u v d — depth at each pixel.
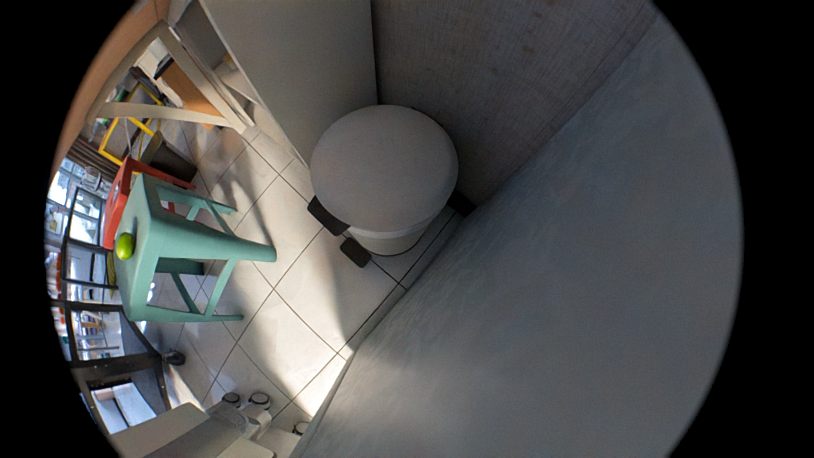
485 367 0.068
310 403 0.511
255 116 0.651
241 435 0.244
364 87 0.356
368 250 0.592
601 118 0.079
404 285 0.599
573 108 0.161
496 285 0.117
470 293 0.147
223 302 0.572
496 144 0.332
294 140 0.322
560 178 0.116
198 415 0.218
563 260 0.068
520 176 0.251
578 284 0.051
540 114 0.213
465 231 0.396
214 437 0.177
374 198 0.260
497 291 0.110
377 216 0.263
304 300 0.585
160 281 0.569
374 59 0.327
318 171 0.274
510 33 0.137
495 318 0.091
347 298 0.589
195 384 0.475
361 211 0.263
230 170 0.680
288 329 0.564
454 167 0.285
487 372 0.064
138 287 0.158
